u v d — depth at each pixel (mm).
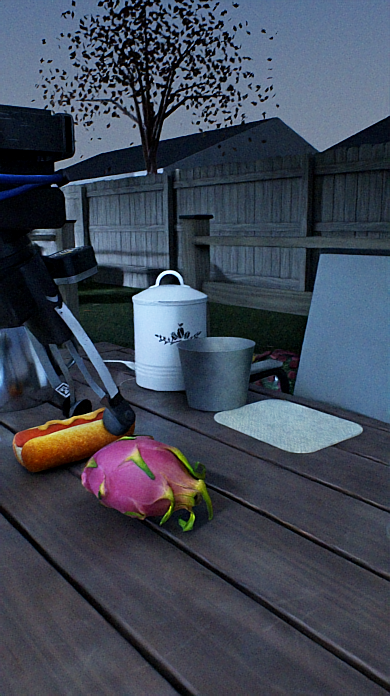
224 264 7321
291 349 4576
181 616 382
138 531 491
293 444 677
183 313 877
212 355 772
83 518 514
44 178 463
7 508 533
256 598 406
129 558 450
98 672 333
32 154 485
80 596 404
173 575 428
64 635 364
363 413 1336
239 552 457
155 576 427
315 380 1443
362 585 412
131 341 4969
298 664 337
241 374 796
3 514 539
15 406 815
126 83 10902
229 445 691
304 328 5423
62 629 370
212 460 639
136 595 404
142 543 472
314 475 597
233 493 559
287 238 1962
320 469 612
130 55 10112
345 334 1394
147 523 511
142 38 9753
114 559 449
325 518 509
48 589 412
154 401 858
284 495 554
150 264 8603
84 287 9475
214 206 7293
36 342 641
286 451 662
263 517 512
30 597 402
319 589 408
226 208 7128
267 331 5366
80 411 696
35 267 552
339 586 411
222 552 457
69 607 392
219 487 573
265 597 401
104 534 486
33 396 830
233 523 502
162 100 12510
